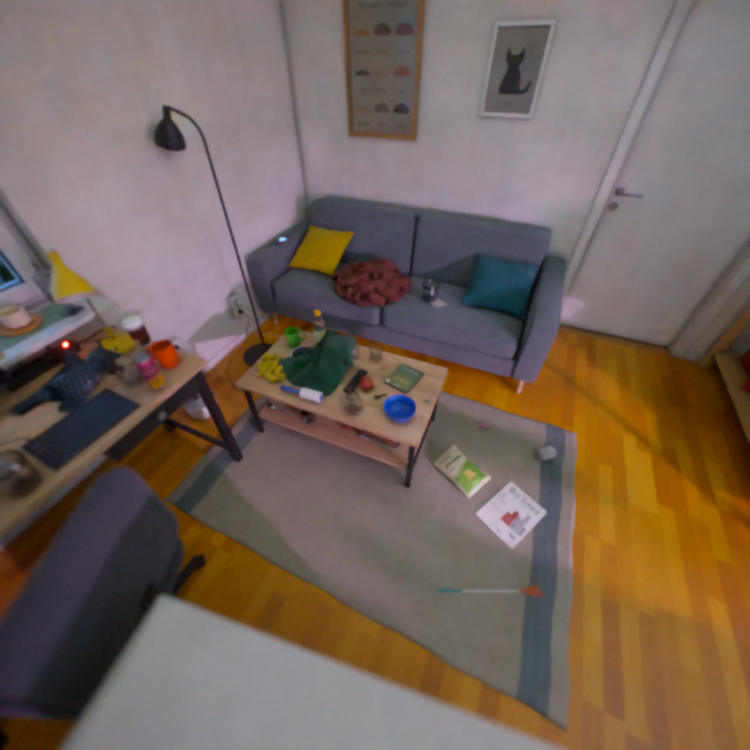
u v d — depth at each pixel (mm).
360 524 1662
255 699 582
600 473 1850
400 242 2504
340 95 2348
